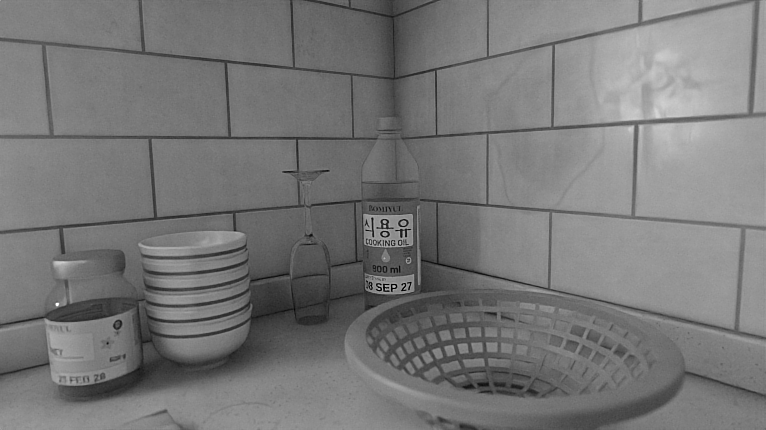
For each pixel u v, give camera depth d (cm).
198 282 47.3
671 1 46.6
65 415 42.0
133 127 57.3
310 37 70.6
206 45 61.7
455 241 72.7
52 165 52.7
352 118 76.2
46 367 52.1
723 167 44.4
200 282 47.4
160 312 47.5
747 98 42.4
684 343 47.5
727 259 44.8
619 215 52.6
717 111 44.4
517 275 64.1
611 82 52.0
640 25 49.1
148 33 57.5
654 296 50.3
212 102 62.7
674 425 38.5
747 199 43.1
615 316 42.8
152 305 48.1
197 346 48.1
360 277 78.0
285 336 60.2
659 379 30.5
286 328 63.1
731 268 44.6
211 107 62.7
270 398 44.5
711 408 40.9
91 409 43.0
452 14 69.1
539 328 48.0
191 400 44.4
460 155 70.3
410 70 77.3
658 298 50.0
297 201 71.5
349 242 77.7
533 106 59.9
